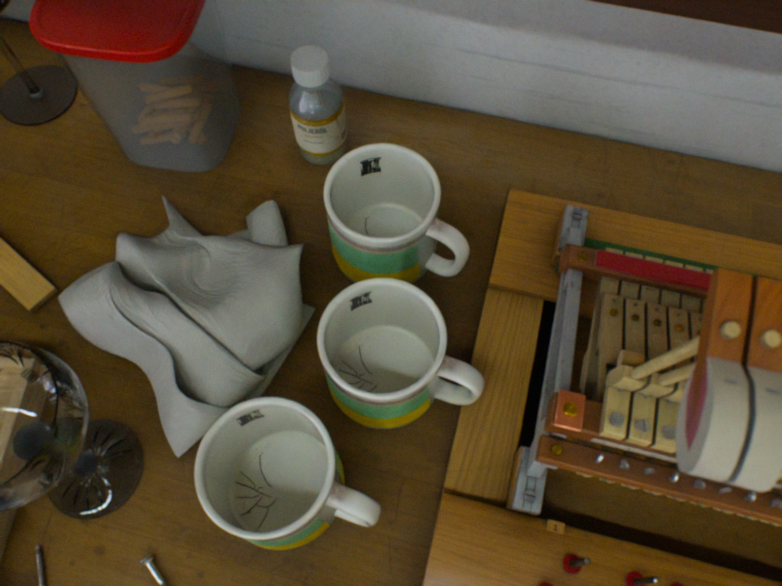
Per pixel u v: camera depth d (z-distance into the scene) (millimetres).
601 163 588
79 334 526
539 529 429
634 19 488
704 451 210
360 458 483
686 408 232
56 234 564
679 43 497
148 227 566
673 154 591
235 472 471
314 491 465
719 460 210
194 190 581
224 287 497
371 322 507
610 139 599
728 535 458
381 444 487
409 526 463
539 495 421
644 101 556
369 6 541
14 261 545
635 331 398
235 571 452
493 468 460
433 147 597
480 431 471
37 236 563
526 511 421
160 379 484
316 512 386
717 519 462
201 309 470
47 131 610
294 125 555
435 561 422
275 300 468
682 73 520
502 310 509
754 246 522
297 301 482
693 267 441
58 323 530
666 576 417
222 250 521
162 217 570
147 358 491
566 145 596
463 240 478
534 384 485
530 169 586
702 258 518
